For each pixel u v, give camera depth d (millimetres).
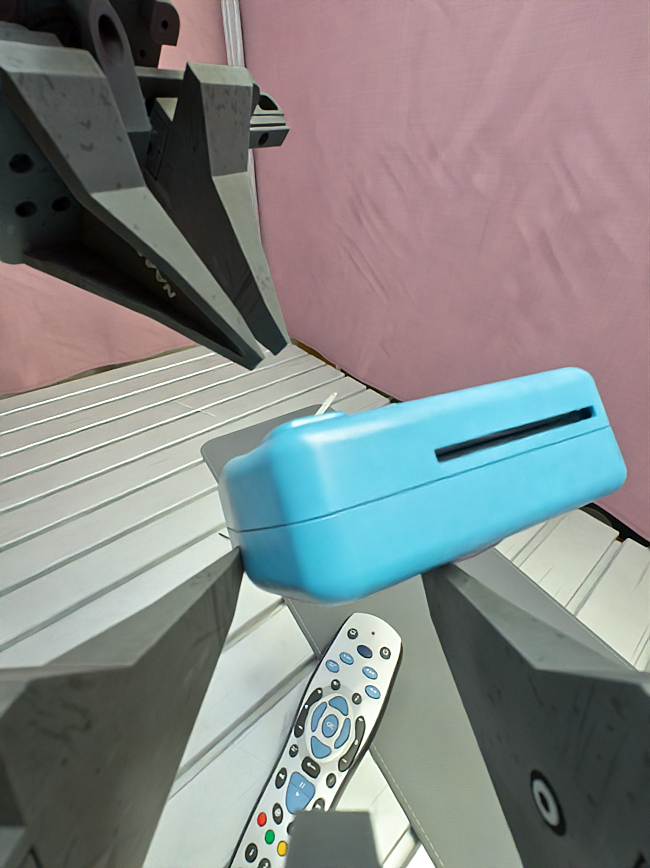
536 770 65
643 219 310
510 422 99
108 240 119
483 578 365
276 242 725
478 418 96
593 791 53
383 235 515
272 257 751
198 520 420
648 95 281
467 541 89
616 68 290
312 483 80
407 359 577
